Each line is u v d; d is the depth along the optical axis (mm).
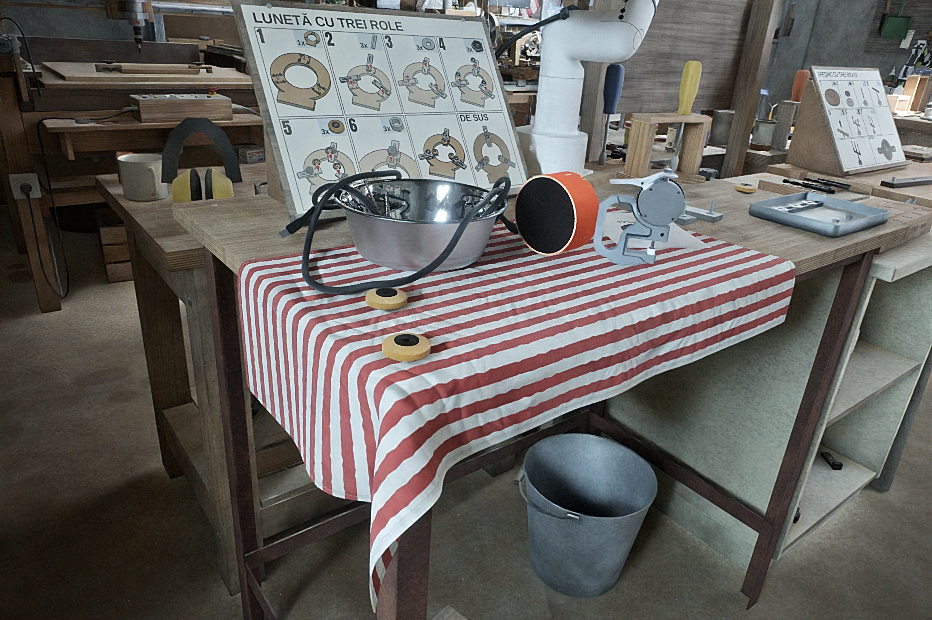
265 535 1403
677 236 948
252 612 1295
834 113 1826
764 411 1438
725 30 1827
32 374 2175
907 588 1546
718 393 1523
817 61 7309
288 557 1514
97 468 1759
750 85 1911
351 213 733
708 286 767
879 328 1717
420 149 996
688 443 1622
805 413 1291
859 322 1246
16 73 2263
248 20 877
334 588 1441
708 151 2032
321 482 634
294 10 919
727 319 795
